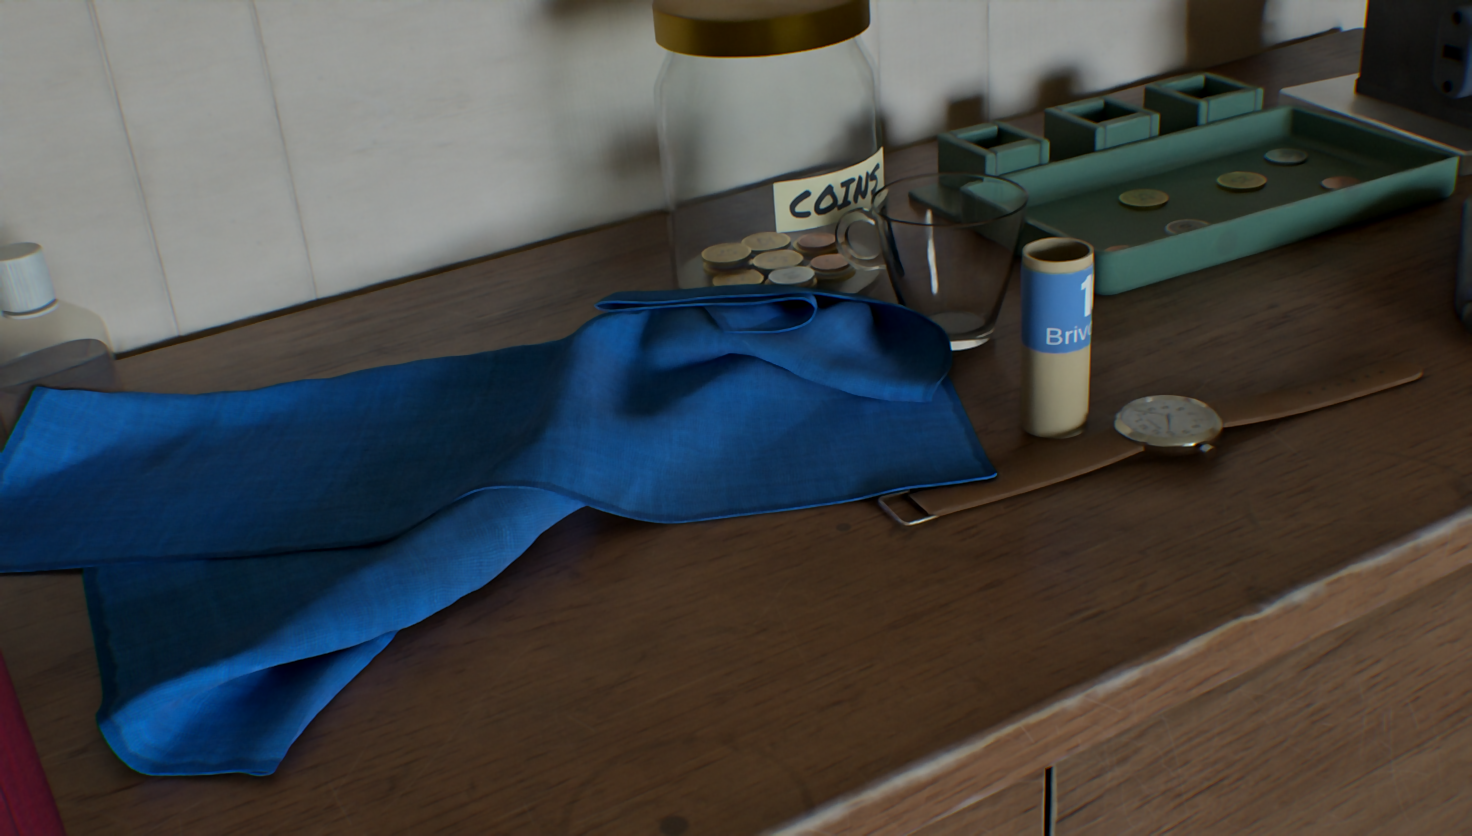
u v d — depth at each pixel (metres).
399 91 0.782
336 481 0.613
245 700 0.489
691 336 0.658
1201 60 1.044
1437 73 0.831
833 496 0.572
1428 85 0.854
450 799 0.444
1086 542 0.534
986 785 0.454
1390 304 0.681
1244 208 0.785
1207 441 0.572
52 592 0.561
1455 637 0.577
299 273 0.791
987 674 0.474
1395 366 0.622
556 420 0.592
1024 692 0.465
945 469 0.582
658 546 0.555
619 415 0.611
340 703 0.488
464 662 0.502
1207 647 0.483
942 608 0.506
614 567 0.545
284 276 0.788
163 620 0.537
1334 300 0.689
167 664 0.511
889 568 0.530
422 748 0.465
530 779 0.448
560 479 0.562
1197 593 0.502
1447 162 0.770
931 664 0.480
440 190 0.812
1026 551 0.532
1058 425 0.597
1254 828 0.558
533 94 0.818
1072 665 0.474
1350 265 0.721
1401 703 0.576
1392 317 0.669
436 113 0.796
